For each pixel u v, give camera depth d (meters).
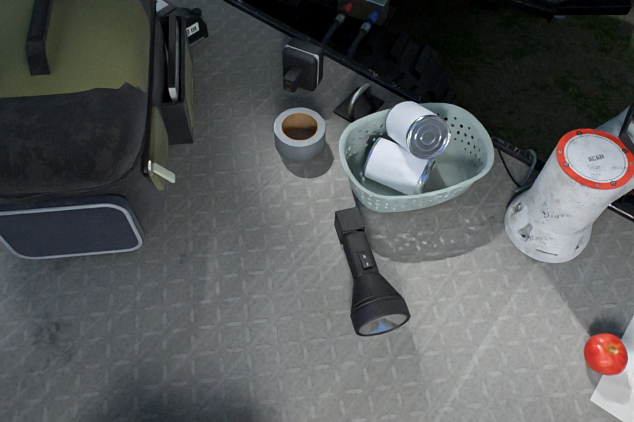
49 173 0.820
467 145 1.109
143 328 0.953
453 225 1.062
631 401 0.897
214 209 1.076
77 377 0.909
